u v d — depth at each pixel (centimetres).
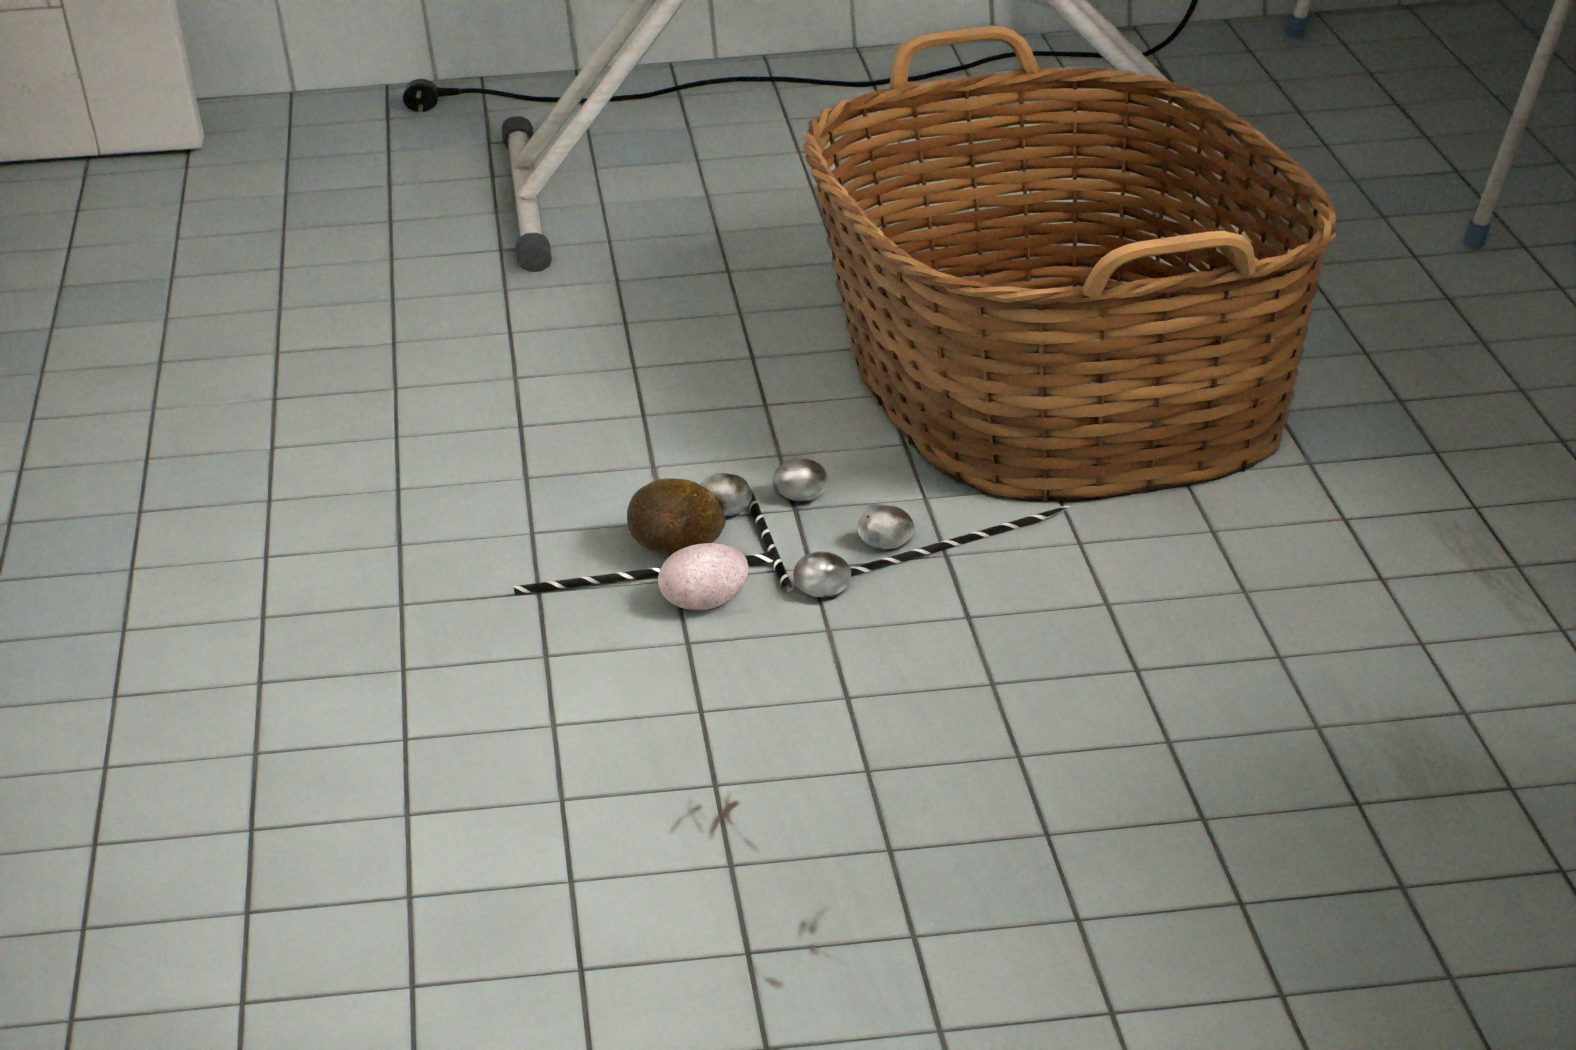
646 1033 182.4
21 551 240.9
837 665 220.0
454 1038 182.8
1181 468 239.8
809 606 227.5
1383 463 243.9
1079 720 211.5
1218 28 338.7
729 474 239.4
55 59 309.3
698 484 232.7
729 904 193.9
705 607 225.6
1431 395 254.4
